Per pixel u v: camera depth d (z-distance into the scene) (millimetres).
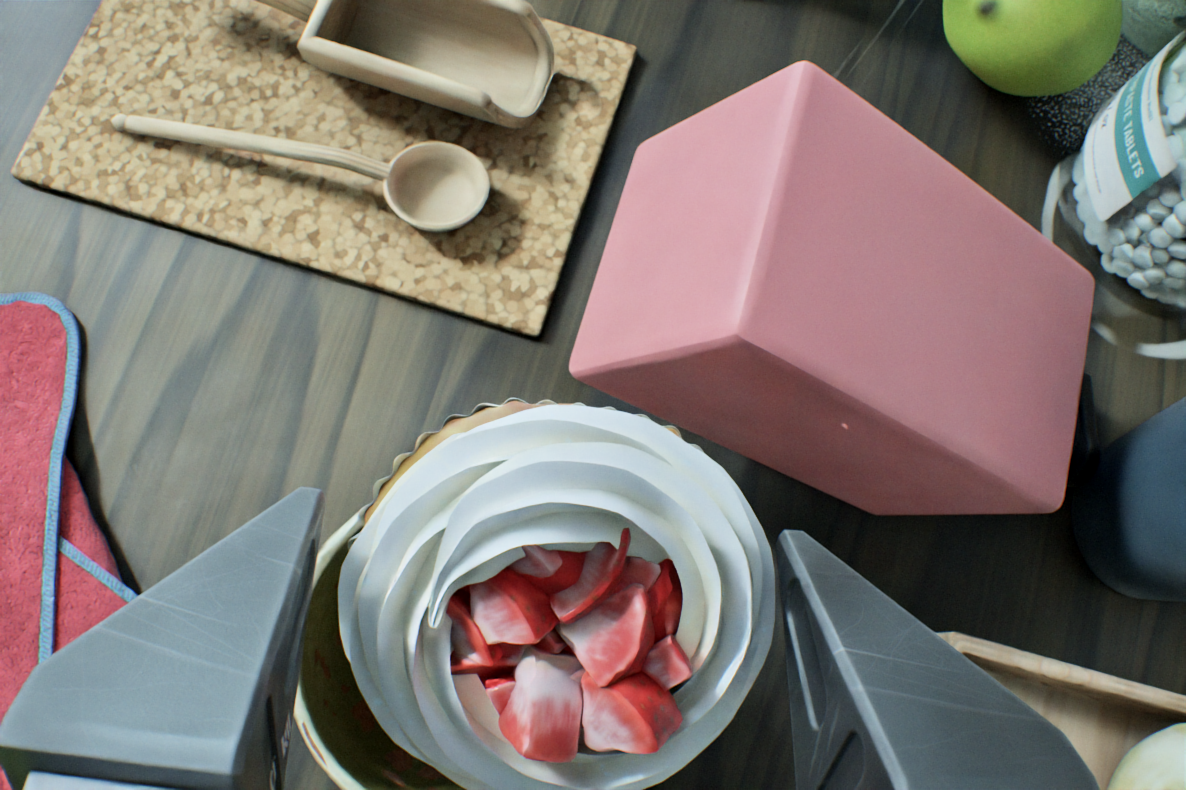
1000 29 341
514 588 141
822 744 132
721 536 149
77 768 97
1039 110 391
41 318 328
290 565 133
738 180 246
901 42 391
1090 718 327
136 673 107
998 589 341
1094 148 352
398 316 344
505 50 356
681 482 148
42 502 303
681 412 288
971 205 268
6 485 305
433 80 328
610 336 271
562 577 143
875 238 247
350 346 339
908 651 134
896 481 293
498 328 346
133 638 113
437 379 340
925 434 251
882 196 250
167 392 329
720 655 152
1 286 332
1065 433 280
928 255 256
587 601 141
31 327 327
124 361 330
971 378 260
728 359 236
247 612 122
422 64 358
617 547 143
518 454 148
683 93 375
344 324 341
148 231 342
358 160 332
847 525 341
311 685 253
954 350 258
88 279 336
